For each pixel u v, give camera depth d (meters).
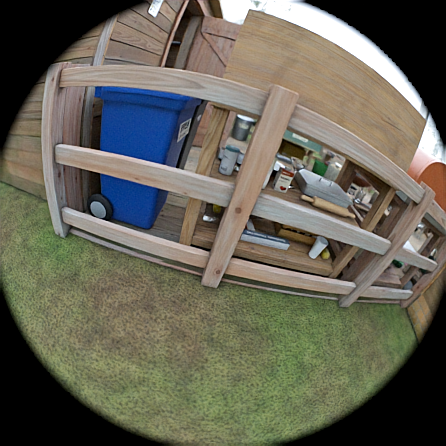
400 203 0.925
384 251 0.931
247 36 0.552
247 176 0.734
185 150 1.540
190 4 1.294
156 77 0.559
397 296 1.219
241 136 3.974
